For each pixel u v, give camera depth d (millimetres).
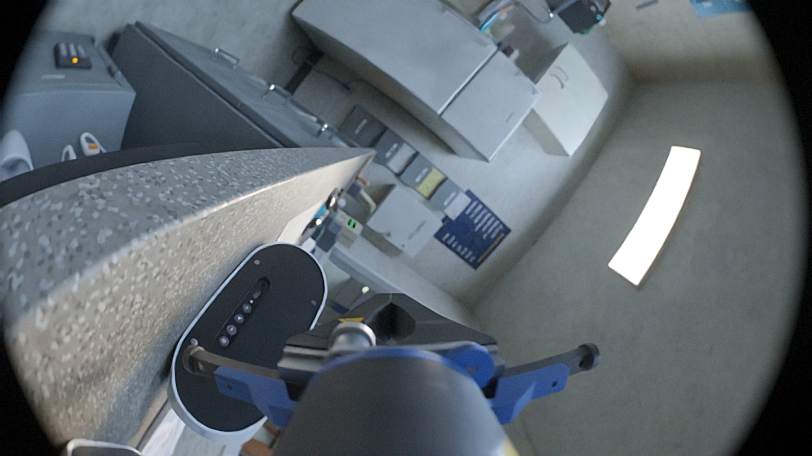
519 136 1733
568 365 67
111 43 182
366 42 978
